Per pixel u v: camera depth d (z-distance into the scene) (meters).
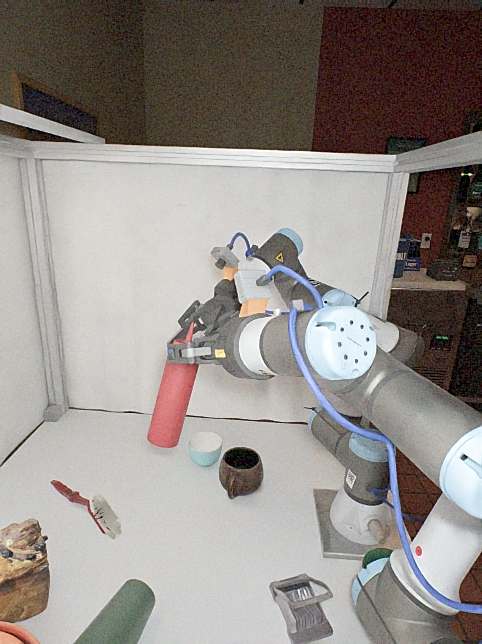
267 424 1.243
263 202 1.060
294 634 0.649
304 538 0.837
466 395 2.976
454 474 0.267
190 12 2.786
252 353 0.409
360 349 0.331
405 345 0.754
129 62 2.573
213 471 1.025
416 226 3.181
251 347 0.409
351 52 2.827
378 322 0.730
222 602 0.700
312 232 1.077
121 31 2.402
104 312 1.177
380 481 0.787
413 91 2.889
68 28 1.751
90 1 1.958
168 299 1.159
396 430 0.324
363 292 1.120
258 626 0.664
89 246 1.124
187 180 1.056
